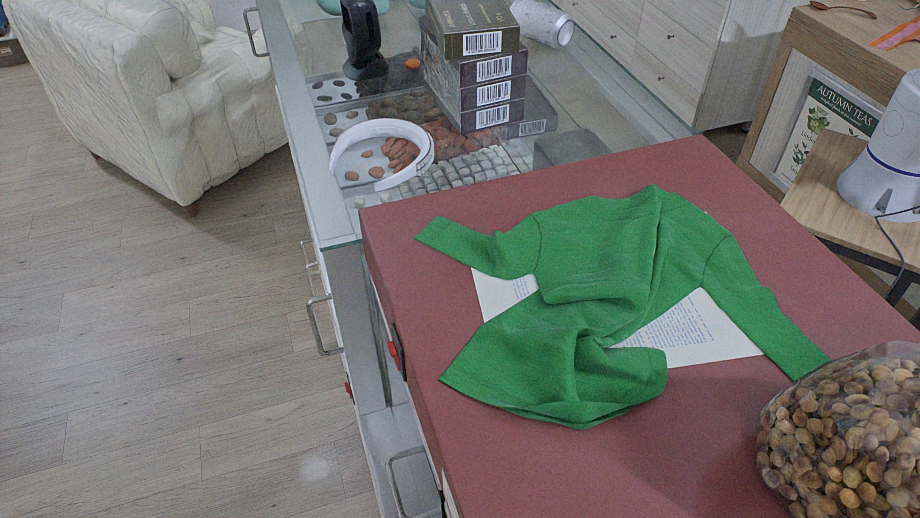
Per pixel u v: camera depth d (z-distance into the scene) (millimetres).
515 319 642
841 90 1907
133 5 2251
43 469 1897
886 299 1823
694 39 2753
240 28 4003
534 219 754
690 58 2809
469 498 512
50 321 2313
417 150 1554
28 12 2414
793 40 2043
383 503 971
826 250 714
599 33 3508
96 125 2621
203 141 2577
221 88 2509
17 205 2796
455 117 978
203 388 2097
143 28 2220
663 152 853
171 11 2270
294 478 1867
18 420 2018
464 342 626
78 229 2676
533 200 783
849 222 1405
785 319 639
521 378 590
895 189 1373
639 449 541
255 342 2233
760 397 577
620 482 520
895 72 1737
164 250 2578
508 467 531
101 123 2577
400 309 658
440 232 739
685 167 828
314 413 2024
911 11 1981
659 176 815
